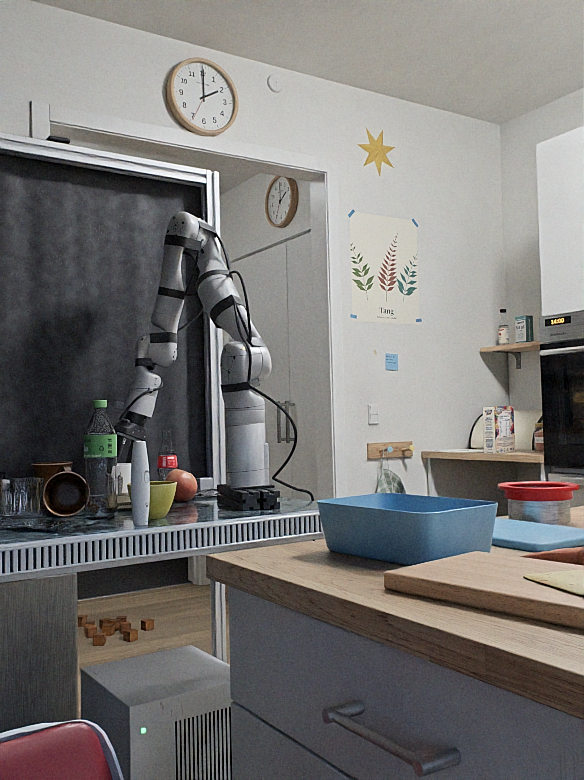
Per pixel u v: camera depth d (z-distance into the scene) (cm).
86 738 80.3
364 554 92.1
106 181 203.9
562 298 295.5
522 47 314.7
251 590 87.8
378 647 71.3
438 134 374.3
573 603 61.7
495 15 288.9
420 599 71.5
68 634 203.0
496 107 375.2
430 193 369.7
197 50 305.4
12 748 75.4
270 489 168.0
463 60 324.5
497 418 322.2
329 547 97.2
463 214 381.0
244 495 162.9
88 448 155.5
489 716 59.7
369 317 345.9
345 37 302.1
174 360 194.6
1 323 186.9
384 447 345.1
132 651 355.7
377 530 89.7
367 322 345.3
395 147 359.0
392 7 281.1
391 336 352.4
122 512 166.5
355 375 340.2
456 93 357.5
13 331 188.6
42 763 76.5
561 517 117.1
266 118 321.3
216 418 213.6
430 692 65.4
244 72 316.6
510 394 391.9
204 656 186.4
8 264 188.5
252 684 91.7
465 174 383.1
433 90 353.5
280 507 165.6
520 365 385.9
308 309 419.7
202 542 144.2
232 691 96.0
